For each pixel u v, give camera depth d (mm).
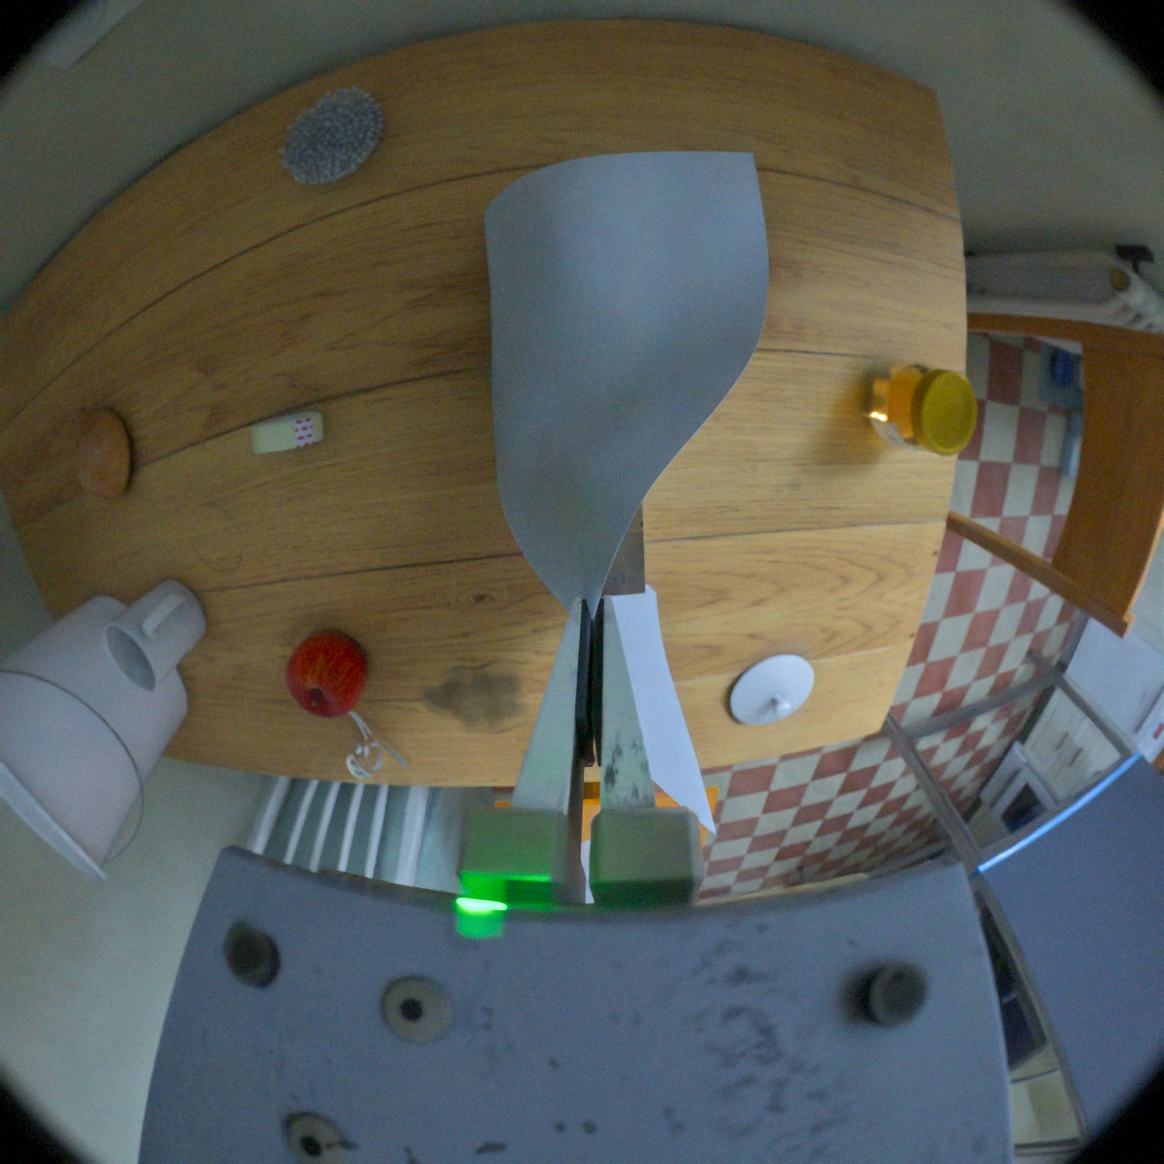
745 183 122
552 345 173
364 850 859
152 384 261
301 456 306
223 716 445
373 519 333
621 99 188
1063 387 829
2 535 300
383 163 205
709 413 111
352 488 321
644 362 155
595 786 779
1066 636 1414
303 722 442
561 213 144
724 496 330
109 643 283
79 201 136
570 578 120
